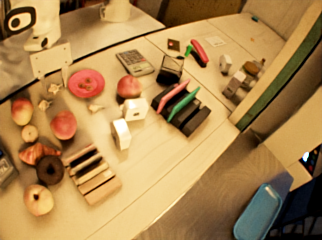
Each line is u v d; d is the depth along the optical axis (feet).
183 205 1.892
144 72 2.613
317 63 1.560
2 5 3.673
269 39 4.616
